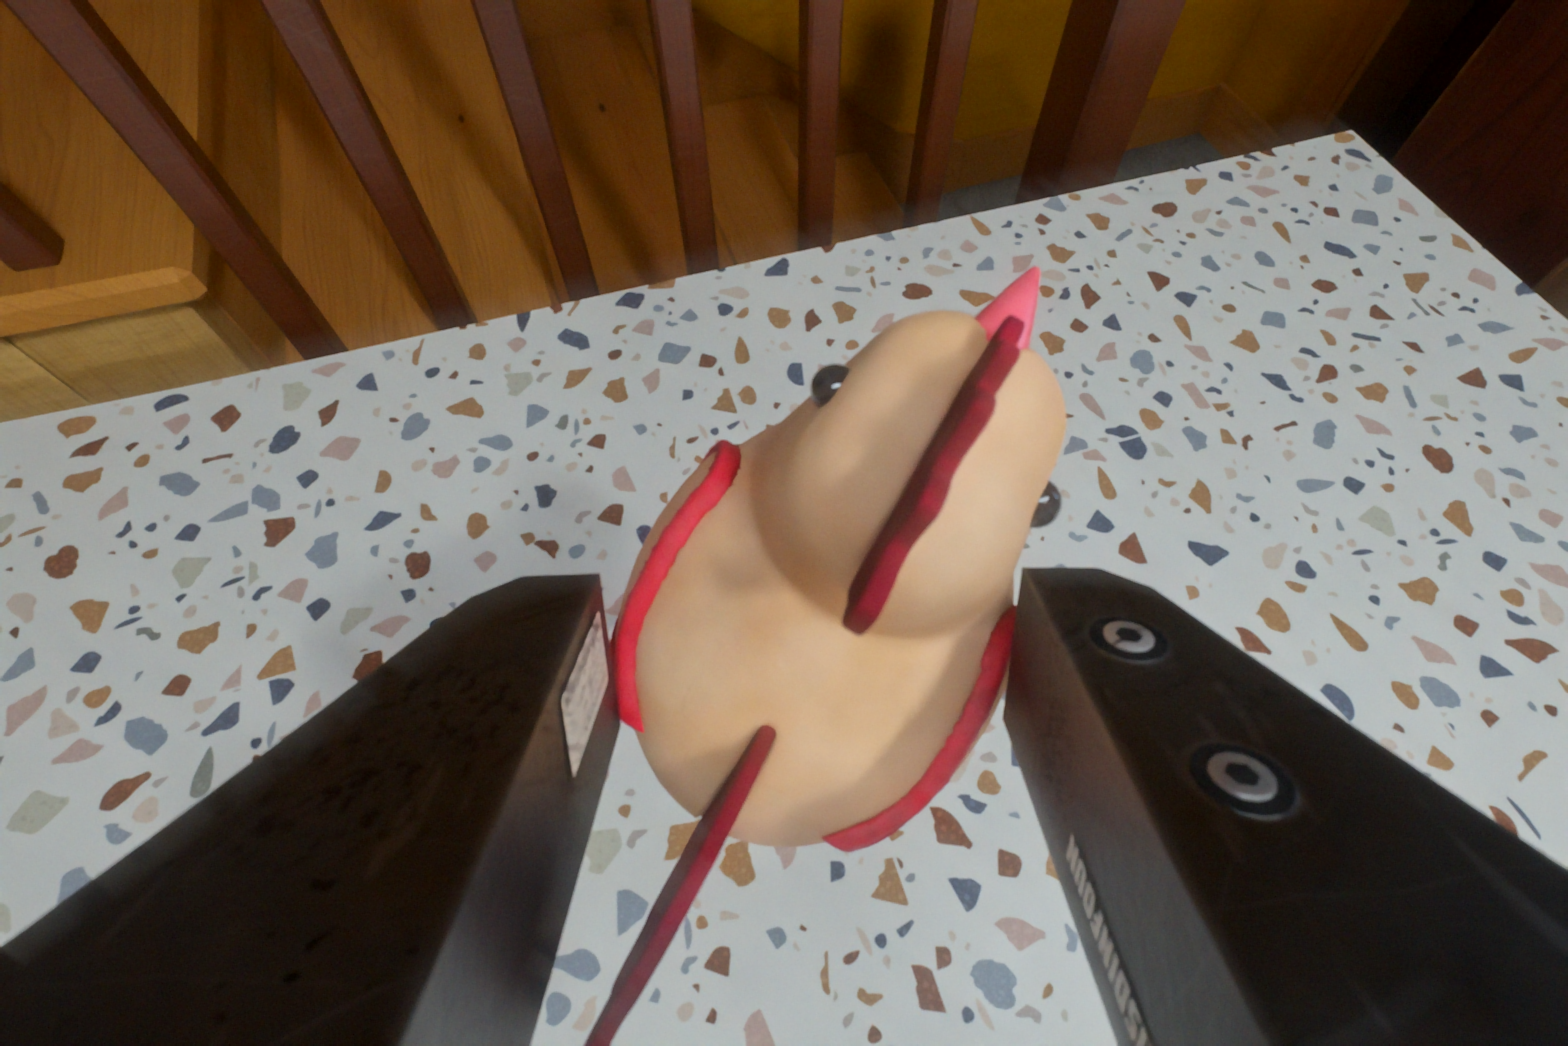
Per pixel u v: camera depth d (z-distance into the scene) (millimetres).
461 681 83
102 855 435
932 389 81
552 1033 394
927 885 430
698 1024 397
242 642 497
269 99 1001
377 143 604
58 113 698
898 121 1886
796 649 99
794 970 409
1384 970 54
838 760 101
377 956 55
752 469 111
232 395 595
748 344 625
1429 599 519
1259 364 620
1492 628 509
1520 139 1169
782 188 1526
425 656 87
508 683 82
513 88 604
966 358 82
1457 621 511
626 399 597
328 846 64
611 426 584
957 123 1949
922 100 763
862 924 420
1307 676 491
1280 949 55
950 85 734
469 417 587
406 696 81
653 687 107
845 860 436
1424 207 716
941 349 82
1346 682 490
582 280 776
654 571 109
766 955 412
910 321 86
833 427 86
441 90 1043
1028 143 2055
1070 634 89
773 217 1483
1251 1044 52
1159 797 68
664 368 612
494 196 938
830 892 427
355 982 54
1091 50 752
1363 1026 51
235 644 496
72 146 676
